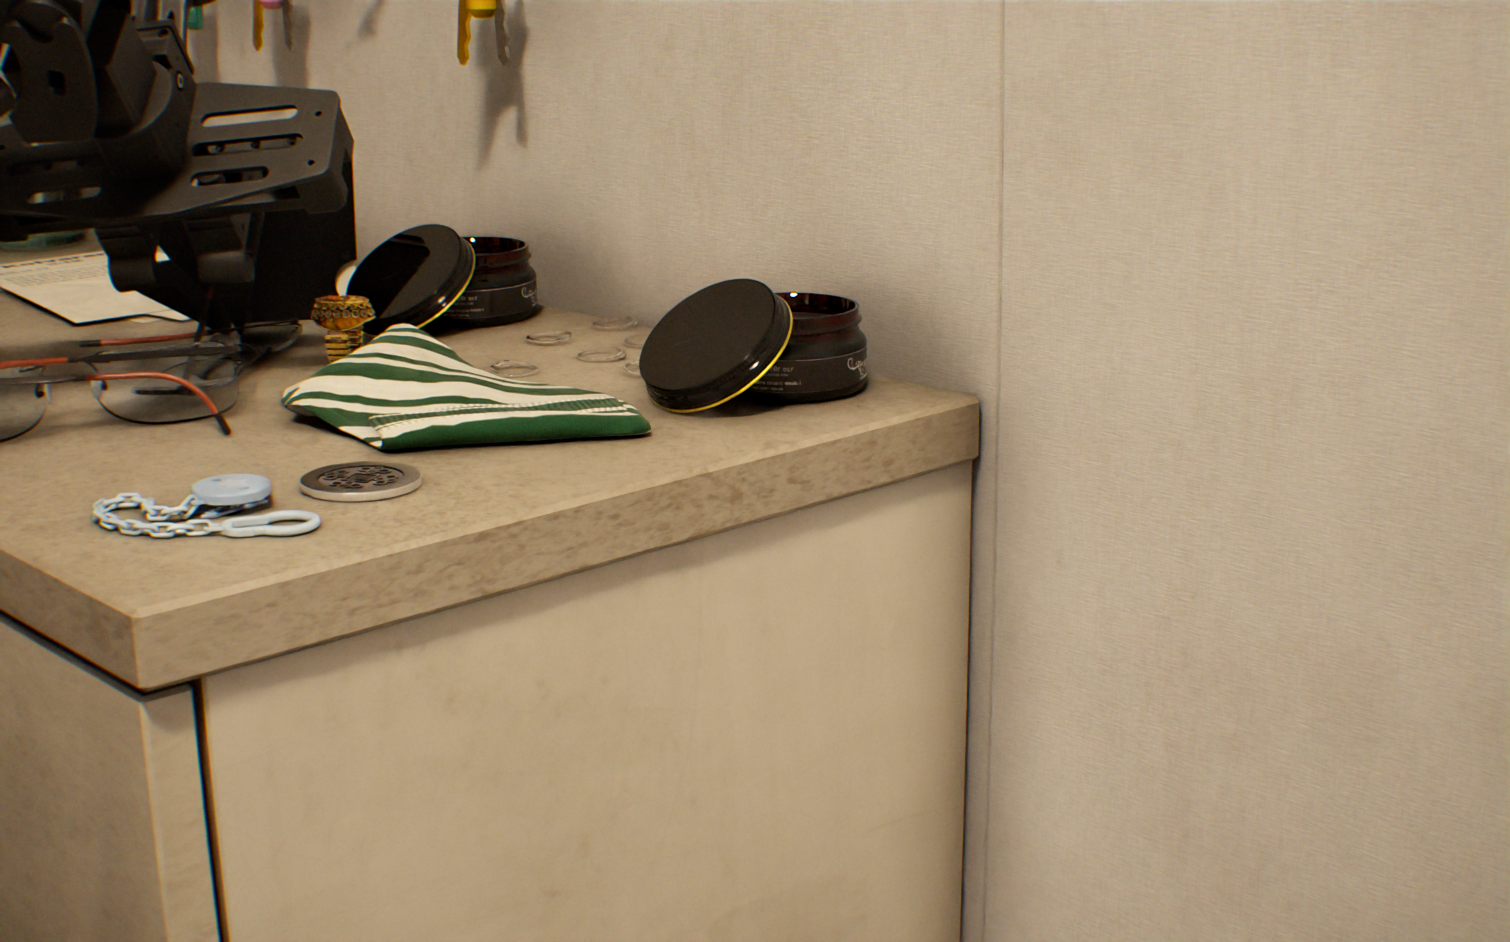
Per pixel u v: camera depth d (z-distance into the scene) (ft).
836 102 2.825
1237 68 2.371
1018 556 2.740
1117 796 2.689
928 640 2.758
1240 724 2.531
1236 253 2.419
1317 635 2.429
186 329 3.184
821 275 2.903
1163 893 2.661
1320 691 2.439
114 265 2.806
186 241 2.930
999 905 2.872
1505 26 2.121
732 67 2.953
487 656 2.258
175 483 2.360
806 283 2.926
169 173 2.702
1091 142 2.539
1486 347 2.208
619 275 3.204
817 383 2.683
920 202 2.752
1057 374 2.641
